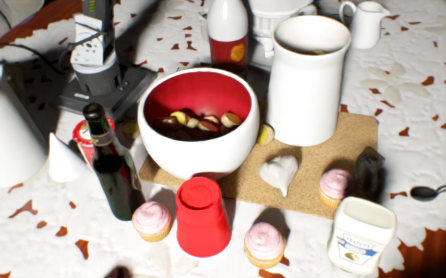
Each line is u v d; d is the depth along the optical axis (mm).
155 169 743
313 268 594
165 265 613
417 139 759
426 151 737
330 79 666
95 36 763
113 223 672
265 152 755
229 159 615
